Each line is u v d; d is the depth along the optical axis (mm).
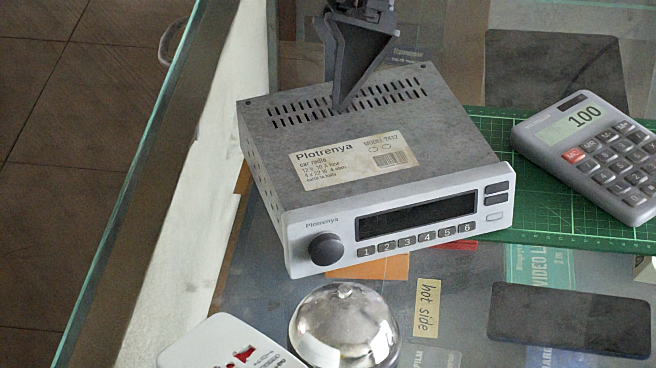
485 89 1453
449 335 1422
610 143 1073
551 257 1478
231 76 1466
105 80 2811
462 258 1520
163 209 1048
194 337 851
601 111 1105
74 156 2602
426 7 2839
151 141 1119
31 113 2716
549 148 1065
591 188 1031
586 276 1497
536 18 2820
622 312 1177
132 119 2700
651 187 1029
